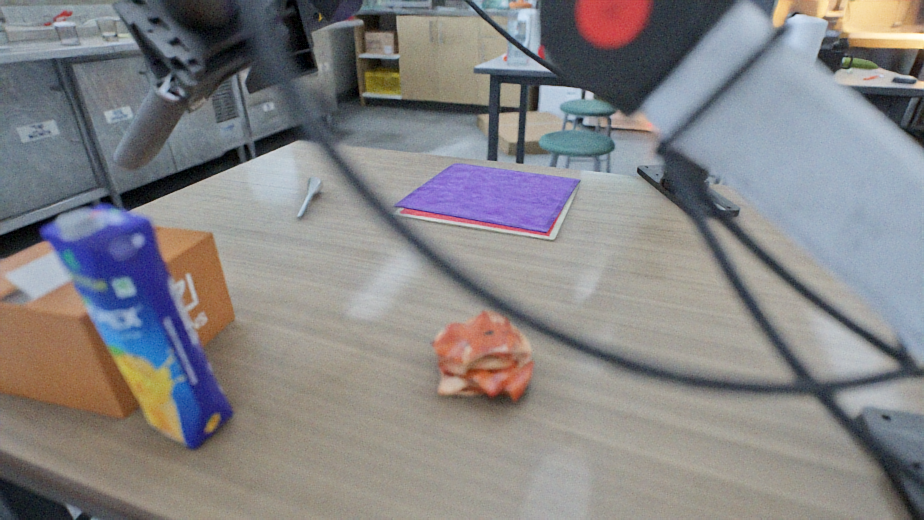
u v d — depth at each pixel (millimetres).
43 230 258
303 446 328
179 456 321
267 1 399
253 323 451
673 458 320
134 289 264
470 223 641
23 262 368
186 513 286
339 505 291
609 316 461
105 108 2314
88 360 326
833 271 218
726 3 183
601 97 216
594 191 751
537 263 551
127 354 284
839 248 210
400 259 559
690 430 341
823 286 508
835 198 203
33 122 2114
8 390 369
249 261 555
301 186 770
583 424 345
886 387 378
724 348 419
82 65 2188
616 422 347
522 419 349
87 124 2287
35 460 319
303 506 290
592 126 4271
